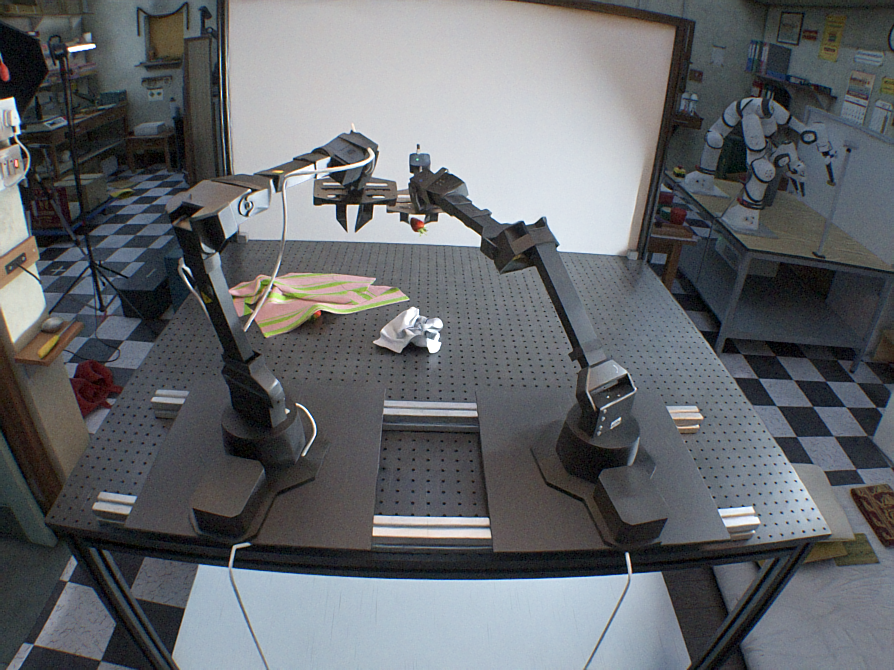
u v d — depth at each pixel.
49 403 1.454
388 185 1.007
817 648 1.428
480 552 0.819
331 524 0.792
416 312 1.331
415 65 1.523
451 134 1.637
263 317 1.354
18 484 1.461
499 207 1.766
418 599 1.447
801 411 2.673
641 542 0.785
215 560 0.816
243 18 1.410
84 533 0.768
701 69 5.388
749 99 2.615
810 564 1.725
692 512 0.850
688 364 1.315
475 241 1.824
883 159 2.744
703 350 1.377
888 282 2.698
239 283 1.510
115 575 0.895
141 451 0.932
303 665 1.239
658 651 1.323
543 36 1.490
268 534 0.763
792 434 2.507
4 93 2.003
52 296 3.151
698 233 4.912
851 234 3.108
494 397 1.081
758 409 2.672
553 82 1.564
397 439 1.029
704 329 3.351
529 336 1.374
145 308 2.956
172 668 1.099
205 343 1.246
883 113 3.436
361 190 0.975
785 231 2.960
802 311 3.182
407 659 1.287
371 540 0.775
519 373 1.237
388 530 0.800
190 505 0.788
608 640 1.357
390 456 0.990
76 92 4.779
